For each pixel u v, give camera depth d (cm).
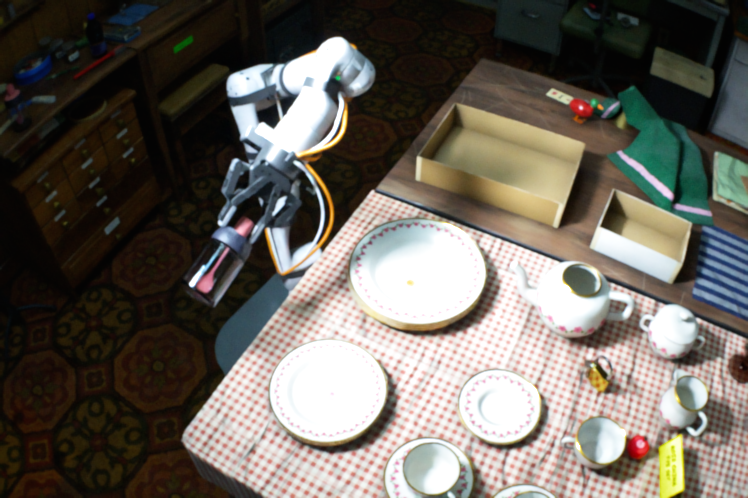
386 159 255.6
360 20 345.9
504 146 144.1
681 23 294.4
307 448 92.5
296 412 94.5
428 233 119.5
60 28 188.9
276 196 94.8
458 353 104.9
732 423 92.6
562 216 128.2
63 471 157.1
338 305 111.9
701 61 273.3
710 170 141.3
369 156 256.9
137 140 201.8
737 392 97.0
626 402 97.3
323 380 99.3
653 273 116.4
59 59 178.2
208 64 226.3
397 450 90.5
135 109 211.8
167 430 170.3
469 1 368.7
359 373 99.8
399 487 86.5
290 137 91.4
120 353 188.3
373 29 337.5
